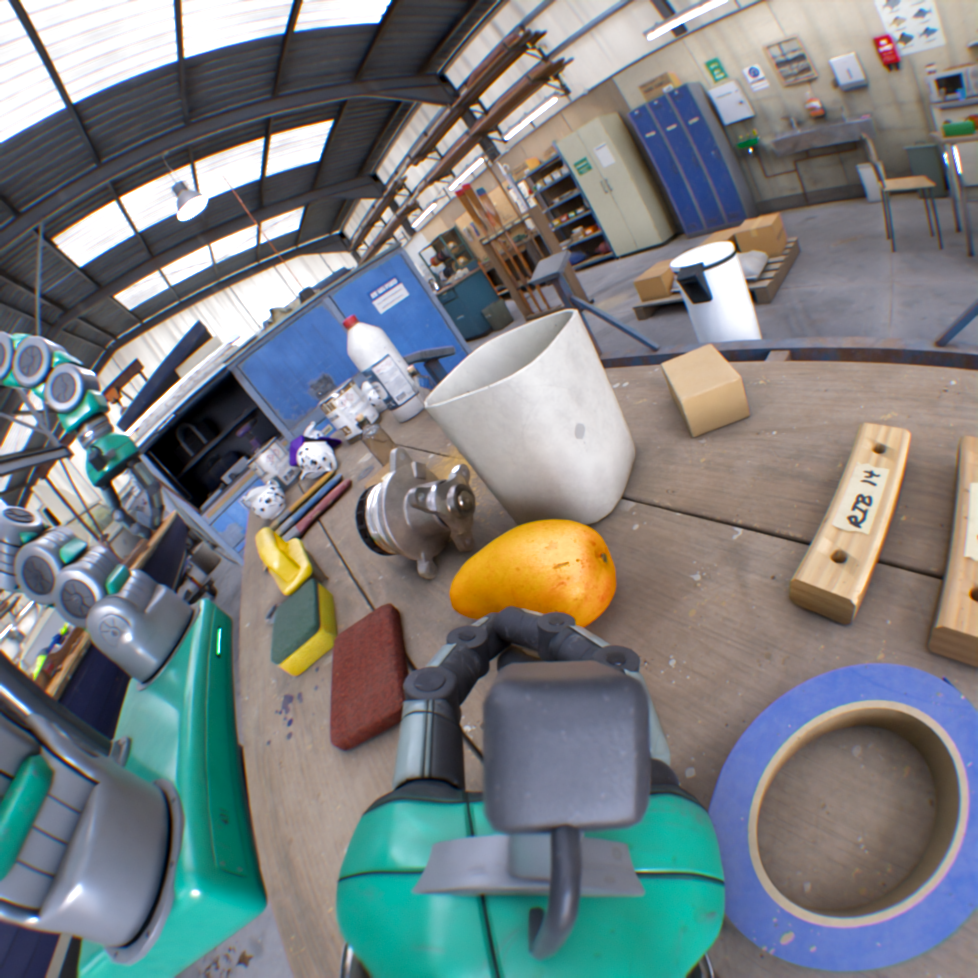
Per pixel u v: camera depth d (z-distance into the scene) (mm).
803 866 78
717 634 178
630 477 311
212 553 4551
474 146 5651
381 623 307
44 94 1169
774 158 3023
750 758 109
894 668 95
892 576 136
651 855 57
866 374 232
